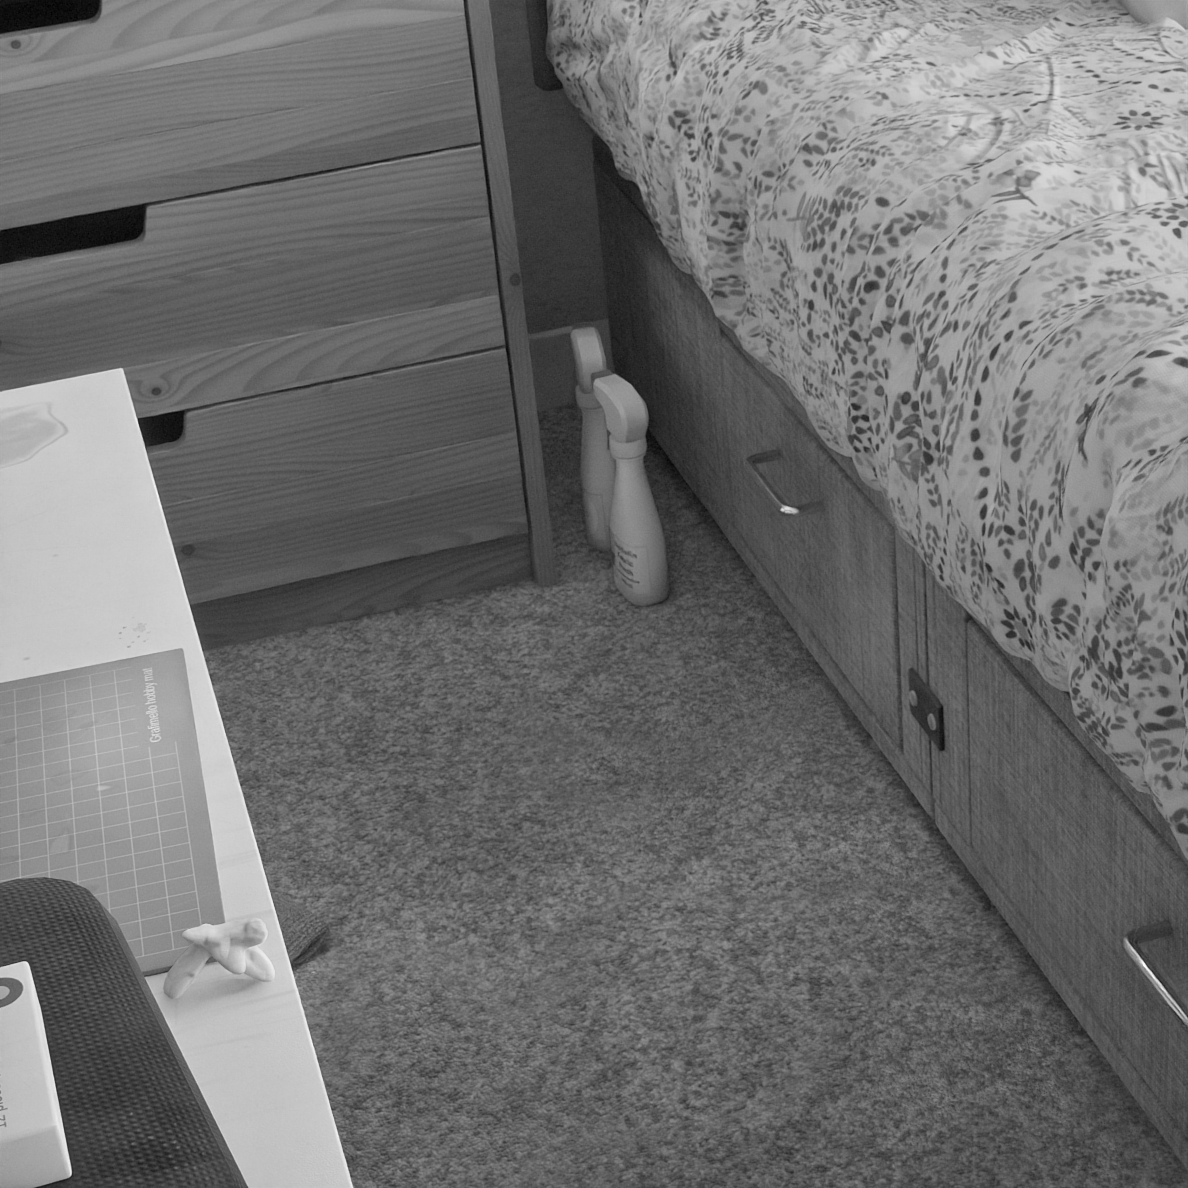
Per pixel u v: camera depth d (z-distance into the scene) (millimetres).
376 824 2156
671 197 2114
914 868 2027
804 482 2131
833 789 2137
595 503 2521
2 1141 631
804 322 1836
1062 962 1761
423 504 2421
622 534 2419
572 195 2767
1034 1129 1745
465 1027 1903
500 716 2292
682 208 2084
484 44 2224
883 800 2116
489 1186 1747
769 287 1892
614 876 2056
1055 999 1866
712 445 2419
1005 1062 1810
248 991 796
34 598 1044
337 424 2357
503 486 2436
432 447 2395
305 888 2083
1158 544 1339
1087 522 1421
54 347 2245
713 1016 1887
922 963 1919
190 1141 653
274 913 832
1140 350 1404
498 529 2457
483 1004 1925
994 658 1762
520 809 2156
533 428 2414
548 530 2471
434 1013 1921
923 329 1621
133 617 1021
